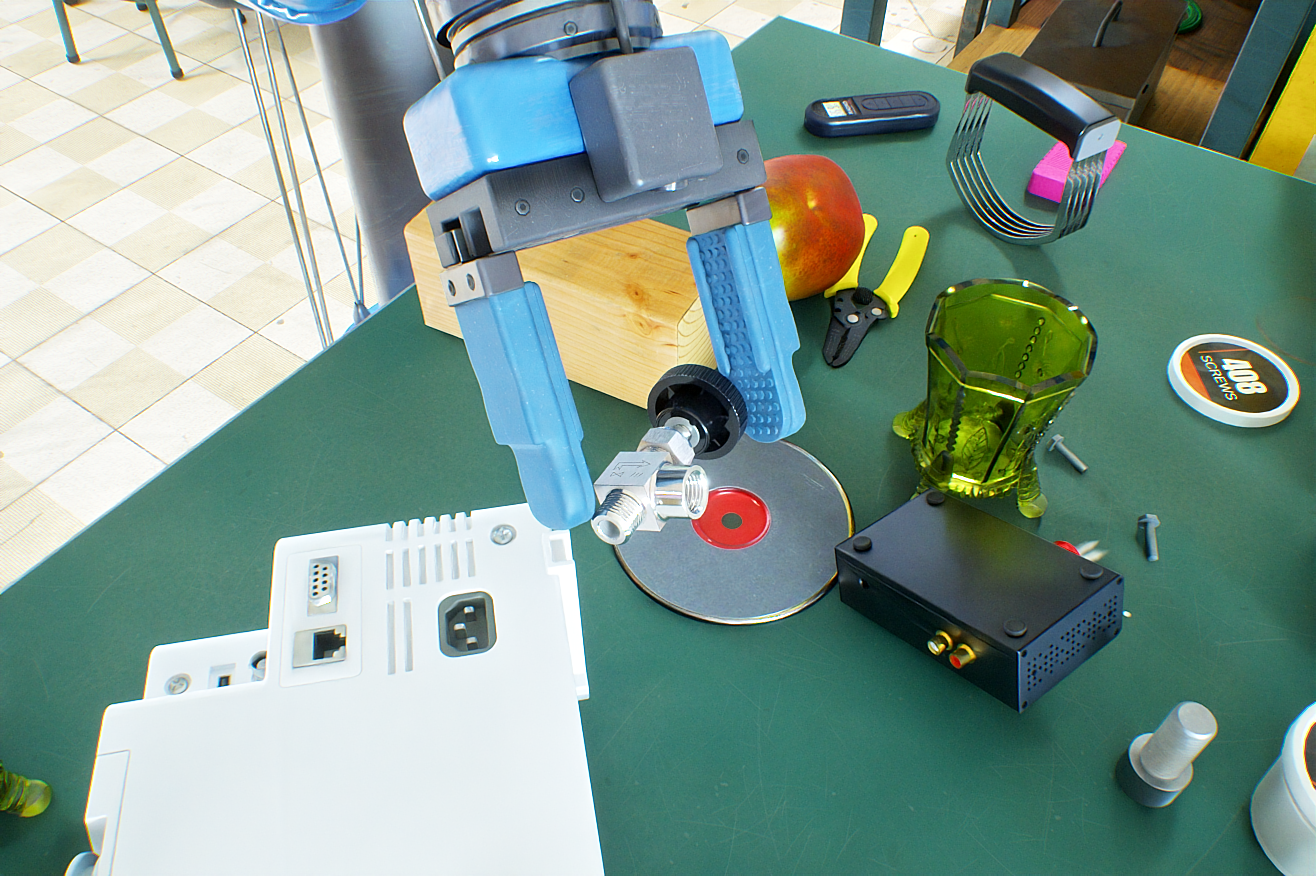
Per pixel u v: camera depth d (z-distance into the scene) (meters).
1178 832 0.501
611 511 0.309
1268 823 0.486
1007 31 2.092
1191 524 0.630
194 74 2.558
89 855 0.363
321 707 0.390
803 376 0.712
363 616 0.417
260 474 0.645
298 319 1.942
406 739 0.382
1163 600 0.592
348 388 0.697
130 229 2.124
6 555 1.565
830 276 0.715
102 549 0.604
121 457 1.703
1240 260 0.808
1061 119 0.716
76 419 1.759
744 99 0.961
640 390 0.674
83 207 2.174
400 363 0.714
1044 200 0.859
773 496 0.631
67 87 2.508
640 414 0.685
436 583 0.429
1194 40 2.277
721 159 0.289
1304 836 0.462
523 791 0.369
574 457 0.301
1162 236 0.827
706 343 0.677
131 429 1.746
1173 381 0.709
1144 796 0.504
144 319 1.936
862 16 1.487
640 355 0.650
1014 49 2.041
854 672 0.557
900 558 0.546
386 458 0.655
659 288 0.635
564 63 0.286
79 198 2.196
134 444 1.723
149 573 0.593
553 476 0.299
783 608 0.577
